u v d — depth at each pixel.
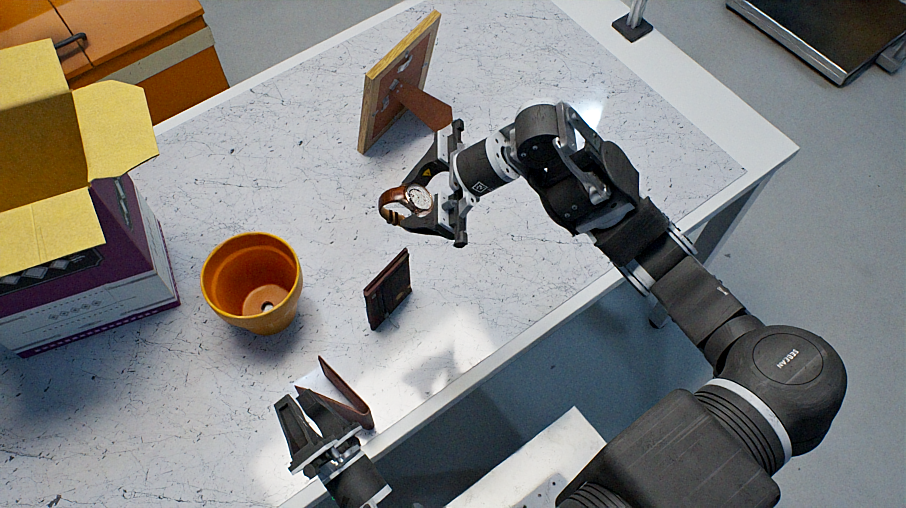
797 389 0.628
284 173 1.252
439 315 1.124
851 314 2.022
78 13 1.602
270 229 1.197
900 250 2.126
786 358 0.652
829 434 1.854
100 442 1.021
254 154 1.272
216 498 0.985
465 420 1.860
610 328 1.991
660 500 0.568
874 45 2.425
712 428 0.597
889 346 1.976
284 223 1.203
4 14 1.570
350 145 1.284
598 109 1.333
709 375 1.928
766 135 1.311
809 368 0.640
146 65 1.728
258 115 1.315
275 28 2.537
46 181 1.020
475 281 1.154
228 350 1.091
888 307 2.034
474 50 1.401
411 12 1.450
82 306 1.025
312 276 1.155
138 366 1.077
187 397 1.054
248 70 2.439
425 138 1.294
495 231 1.200
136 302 1.070
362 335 1.106
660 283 0.825
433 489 1.774
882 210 2.195
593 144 0.733
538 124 0.726
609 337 1.978
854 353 1.965
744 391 0.642
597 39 1.424
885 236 2.150
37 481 0.993
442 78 1.365
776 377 0.640
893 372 1.939
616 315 2.011
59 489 0.989
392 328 1.112
